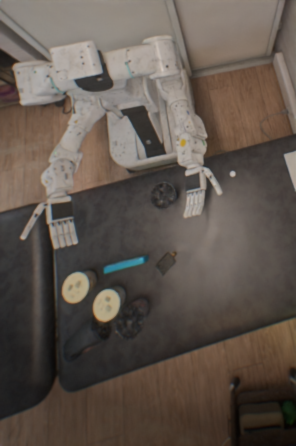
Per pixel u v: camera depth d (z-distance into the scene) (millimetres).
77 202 1245
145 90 1246
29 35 1441
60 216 1031
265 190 1243
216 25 1766
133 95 1204
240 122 2103
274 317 1100
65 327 1098
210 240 1181
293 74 1954
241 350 1655
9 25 1346
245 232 1188
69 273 1154
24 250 1177
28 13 1316
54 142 2078
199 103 2158
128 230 1199
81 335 1021
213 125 2099
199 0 1528
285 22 1903
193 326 1086
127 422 1567
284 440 1182
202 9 1601
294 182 1249
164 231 1194
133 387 1613
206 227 1198
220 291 1121
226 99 2165
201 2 1546
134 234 1193
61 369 1065
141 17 1497
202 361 1642
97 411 1585
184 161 1078
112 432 1556
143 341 1075
